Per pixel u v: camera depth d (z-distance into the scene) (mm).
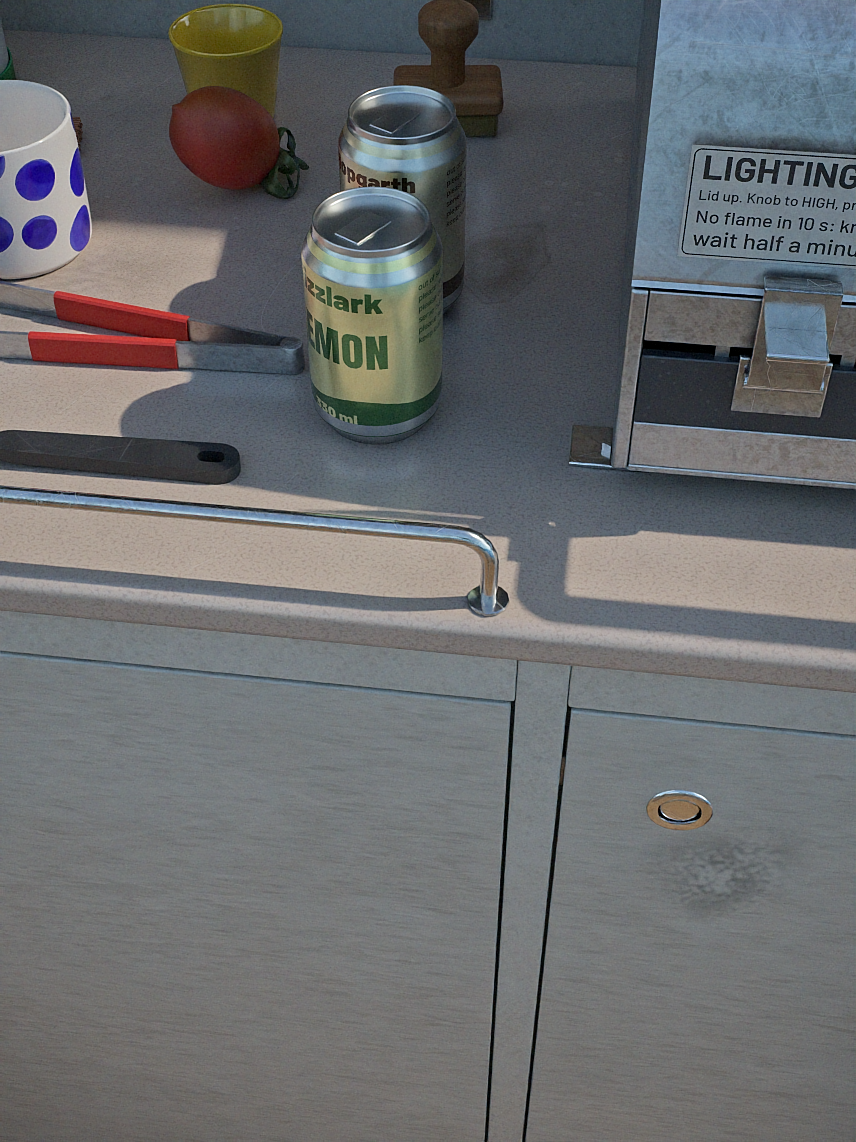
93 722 764
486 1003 920
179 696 739
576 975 882
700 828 762
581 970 877
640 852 784
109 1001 984
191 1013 981
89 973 959
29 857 867
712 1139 1014
